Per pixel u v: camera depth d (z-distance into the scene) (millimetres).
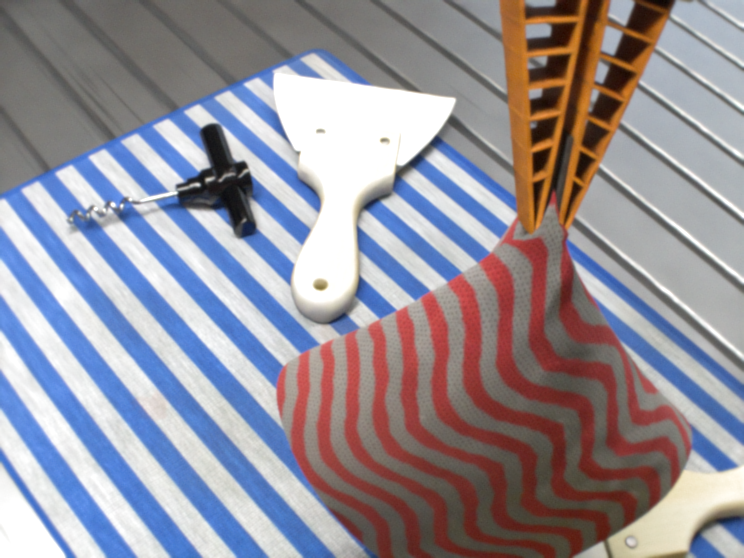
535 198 308
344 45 793
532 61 809
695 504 515
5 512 504
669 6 278
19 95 725
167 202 657
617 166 725
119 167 675
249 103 730
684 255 671
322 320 597
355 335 371
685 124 766
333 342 382
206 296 608
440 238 656
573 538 415
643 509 412
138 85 741
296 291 594
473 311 328
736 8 894
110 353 574
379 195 670
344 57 782
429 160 705
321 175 656
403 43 801
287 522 514
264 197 667
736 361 622
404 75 773
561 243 310
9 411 541
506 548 412
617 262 674
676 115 783
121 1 813
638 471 394
